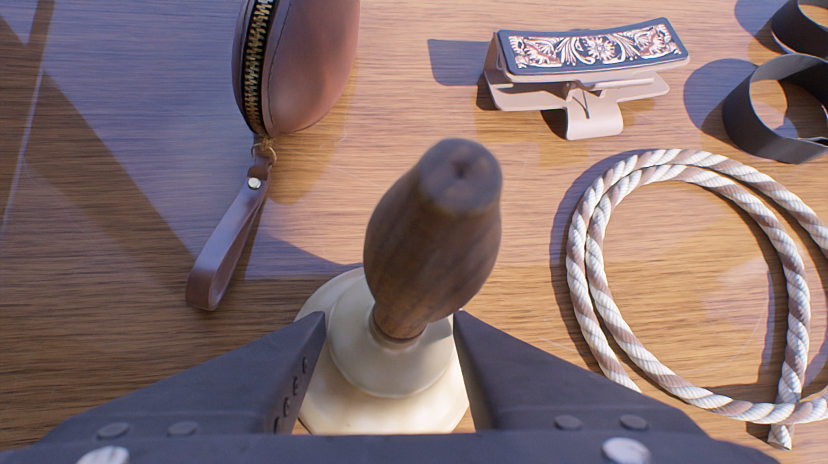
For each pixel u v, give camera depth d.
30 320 0.206
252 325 0.215
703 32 0.320
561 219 0.254
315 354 0.146
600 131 0.274
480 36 0.297
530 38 0.260
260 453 0.068
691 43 0.315
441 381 0.179
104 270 0.217
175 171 0.239
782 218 0.270
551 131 0.275
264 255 0.228
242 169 0.244
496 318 0.229
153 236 0.226
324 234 0.236
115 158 0.238
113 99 0.251
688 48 0.313
